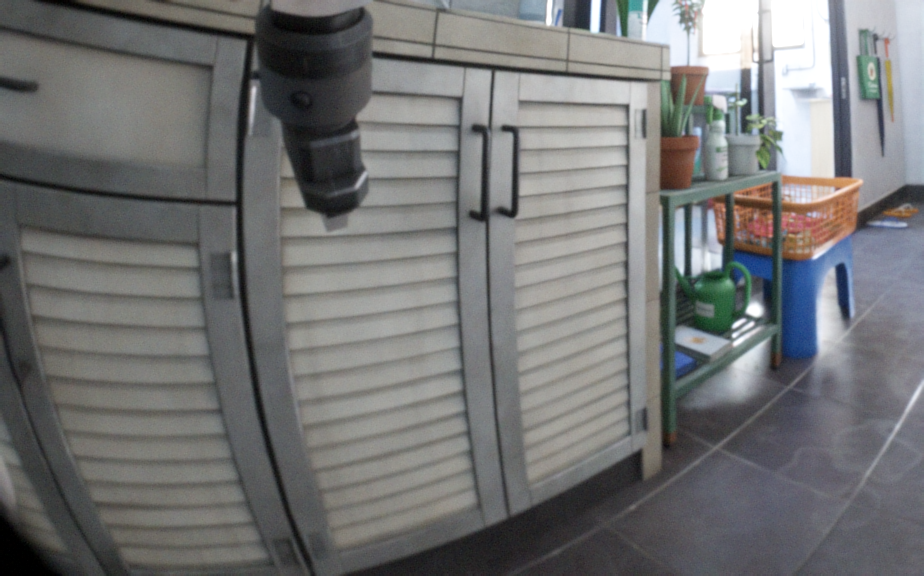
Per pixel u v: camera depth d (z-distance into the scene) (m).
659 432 0.686
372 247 0.424
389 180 0.457
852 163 2.556
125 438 0.145
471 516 0.390
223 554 0.152
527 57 0.618
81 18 0.227
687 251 1.313
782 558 0.442
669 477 0.648
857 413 0.827
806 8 4.181
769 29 2.038
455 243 0.499
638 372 0.661
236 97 0.343
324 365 0.344
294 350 0.327
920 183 3.239
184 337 0.244
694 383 0.823
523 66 0.609
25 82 0.163
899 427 0.752
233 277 0.297
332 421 0.327
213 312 0.273
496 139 0.565
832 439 0.744
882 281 1.644
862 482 0.601
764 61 1.969
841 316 1.363
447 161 0.515
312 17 0.258
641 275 0.709
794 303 1.162
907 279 1.634
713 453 0.722
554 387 0.550
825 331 1.264
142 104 0.271
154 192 0.261
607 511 0.547
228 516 0.186
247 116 0.345
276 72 0.249
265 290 0.321
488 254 0.526
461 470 0.411
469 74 0.552
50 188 0.178
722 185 0.993
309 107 0.266
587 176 0.673
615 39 0.747
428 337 0.444
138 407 0.174
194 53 0.316
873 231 2.392
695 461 0.697
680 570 0.424
